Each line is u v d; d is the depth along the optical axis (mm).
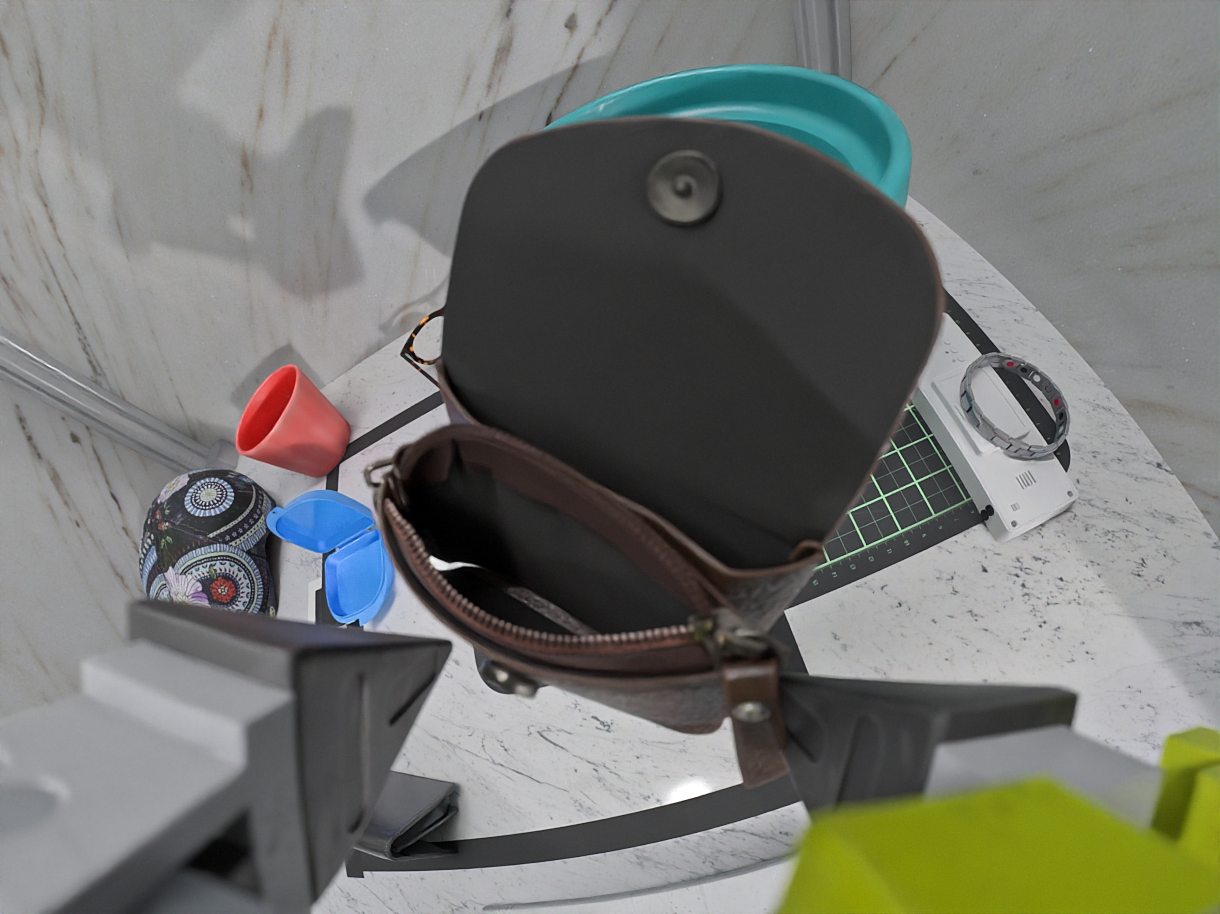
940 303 56
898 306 58
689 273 71
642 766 251
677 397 79
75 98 191
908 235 54
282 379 440
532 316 86
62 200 241
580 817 247
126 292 339
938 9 206
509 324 89
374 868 265
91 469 395
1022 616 209
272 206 346
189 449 531
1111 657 176
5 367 293
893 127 148
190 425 515
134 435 445
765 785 224
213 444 559
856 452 68
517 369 92
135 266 324
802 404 70
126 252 309
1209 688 142
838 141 197
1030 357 266
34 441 328
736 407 75
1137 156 143
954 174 294
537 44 305
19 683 246
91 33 166
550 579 122
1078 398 241
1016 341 275
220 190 311
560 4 279
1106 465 217
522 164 76
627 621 110
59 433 361
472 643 80
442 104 328
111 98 206
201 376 464
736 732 73
